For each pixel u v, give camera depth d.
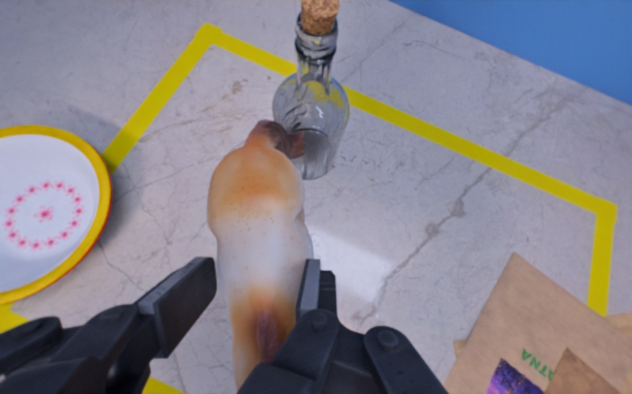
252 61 0.411
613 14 0.366
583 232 0.387
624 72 0.424
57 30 0.391
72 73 0.374
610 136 0.442
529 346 0.331
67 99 0.363
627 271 0.377
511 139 0.420
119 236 0.321
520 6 0.402
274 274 0.102
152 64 0.392
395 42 0.451
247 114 0.385
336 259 0.340
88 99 0.366
